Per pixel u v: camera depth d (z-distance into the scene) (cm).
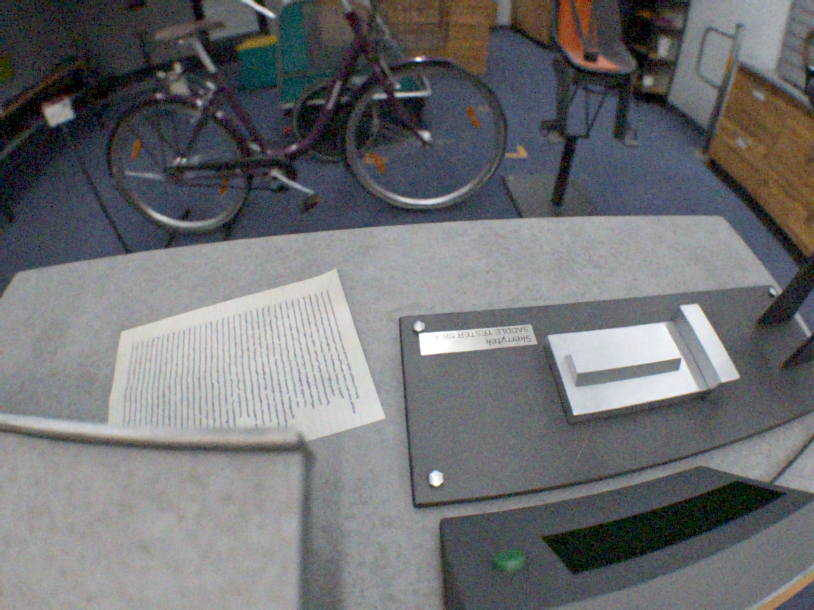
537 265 49.5
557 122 141.8
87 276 51.7
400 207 182.0
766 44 166.6
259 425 35.6
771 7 148.1
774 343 37.4
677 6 242.1
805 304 137.0
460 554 22.8
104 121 343.6
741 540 15.6
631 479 30.5
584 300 45.2
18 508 11.3
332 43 307.6
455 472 31.2
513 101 287.6
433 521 29.6
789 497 17.8
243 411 36.6
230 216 176.9
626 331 38.0
